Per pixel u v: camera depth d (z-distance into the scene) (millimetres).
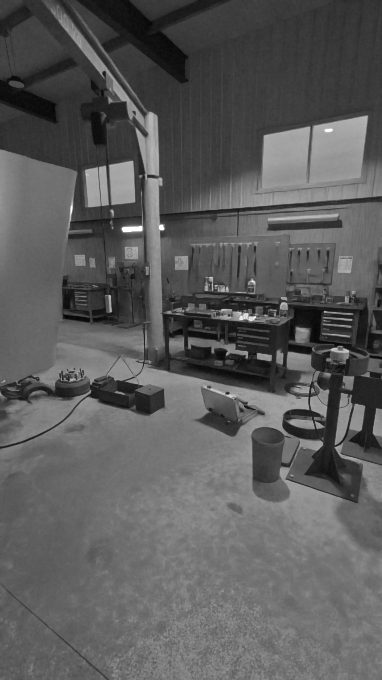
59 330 7817
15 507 2339
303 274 6103
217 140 6390
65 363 5437
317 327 6213
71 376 4239
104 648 1498
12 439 3203
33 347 2576
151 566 1891
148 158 4612
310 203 5734
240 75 5910
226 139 6297
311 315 6219
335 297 5900
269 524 2178
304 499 2398
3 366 2375
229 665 1433
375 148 5138
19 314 2384
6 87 7265
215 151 6460
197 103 6424
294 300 5925
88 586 1779
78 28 2713
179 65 6236
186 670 1417
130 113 3227
